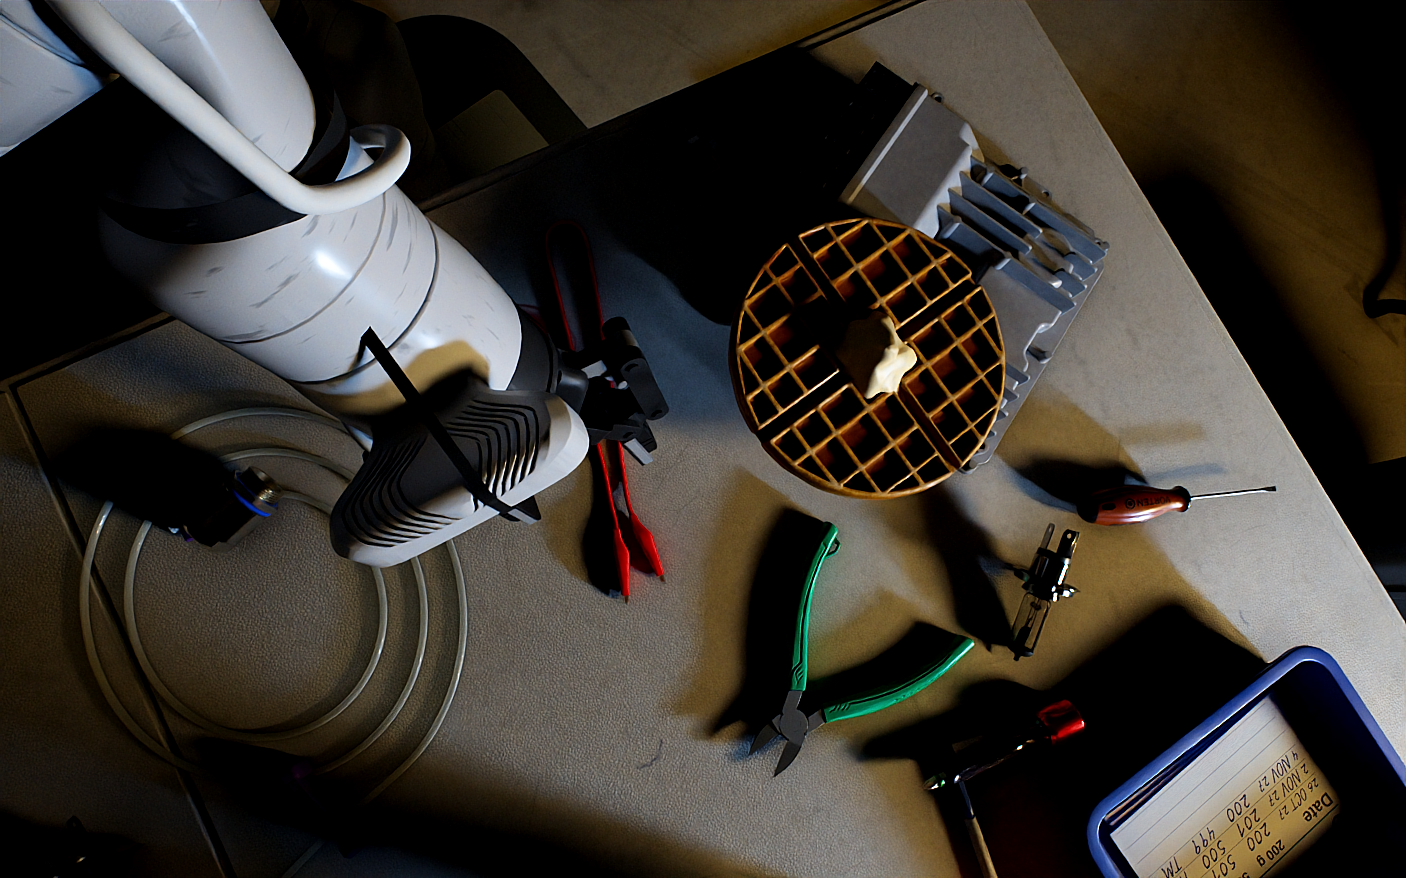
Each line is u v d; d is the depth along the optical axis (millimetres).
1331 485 1239
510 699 465
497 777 457
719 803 469
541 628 474
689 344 513
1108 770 501
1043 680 505
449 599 470
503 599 474
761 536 499
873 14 572
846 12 1418
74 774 432
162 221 172
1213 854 491
